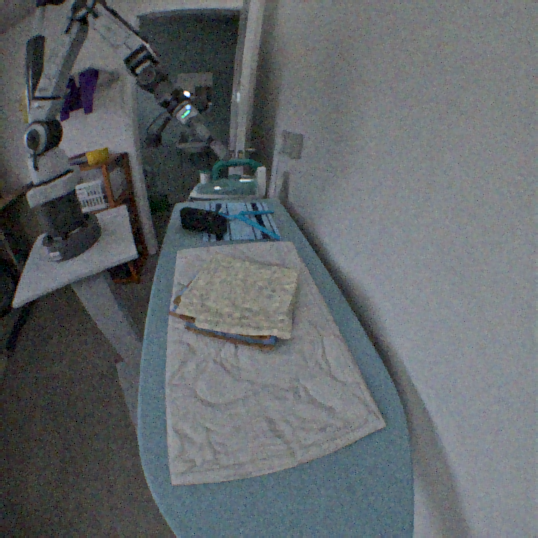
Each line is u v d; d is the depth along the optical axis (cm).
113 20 13.3
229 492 16.8
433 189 24.4
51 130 23.2
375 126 32.2
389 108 27.7
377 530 13.0
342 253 50.4
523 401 12.0
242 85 65.9
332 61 37.5
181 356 28.8
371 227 39.2
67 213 35.1
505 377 15.1
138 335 75.2
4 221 100.3
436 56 15.1
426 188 25.5
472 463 16.1
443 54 14.0
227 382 26.9
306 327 35.3
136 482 61.1
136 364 76.9
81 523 33.0
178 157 234.1
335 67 37.3
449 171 21.1
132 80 89.2
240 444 21.0
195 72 168.8
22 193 98.0
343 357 31.5
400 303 33.7
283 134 69.0
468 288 21.2
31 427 56.7
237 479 18.1
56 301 126.0
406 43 18.2
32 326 103.4
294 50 54.1
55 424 65.7
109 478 57.8
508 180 13.6
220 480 17.6
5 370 70.7
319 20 35.1
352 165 41.5
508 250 15.4
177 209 63.6
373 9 19.1
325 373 29.3
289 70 61.8
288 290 35.6
